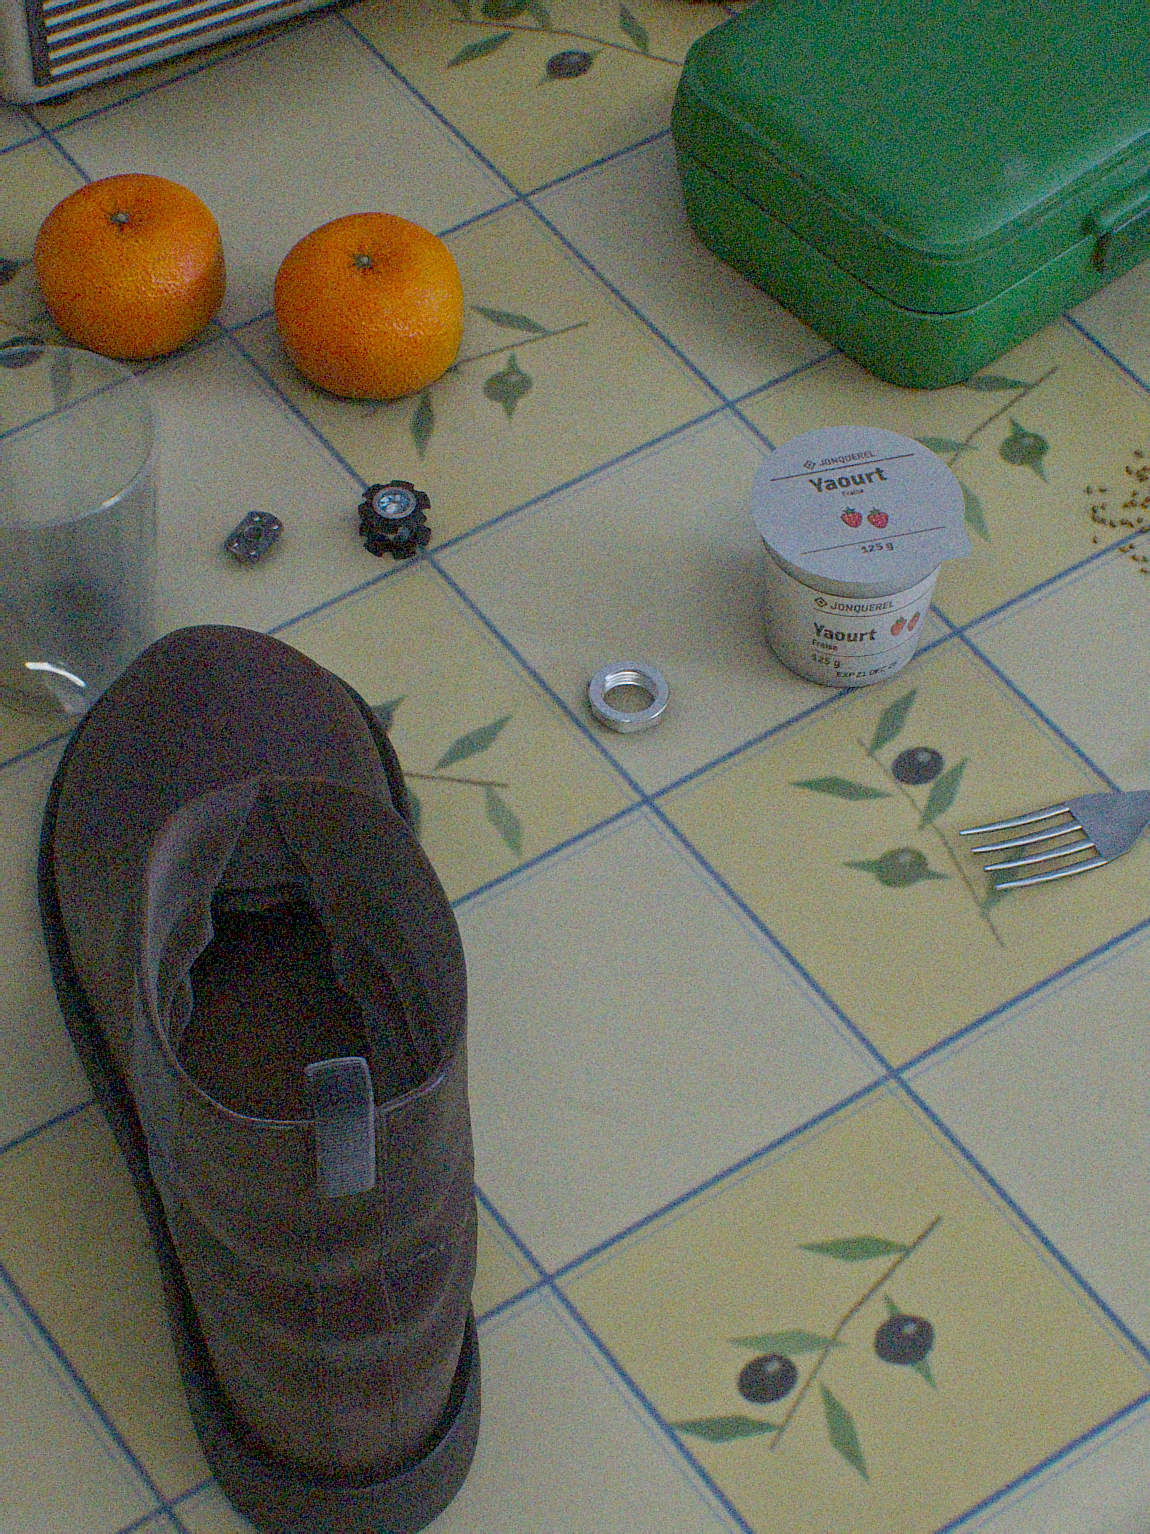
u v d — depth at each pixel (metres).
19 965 1.050
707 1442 0.958
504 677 1.123
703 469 1.180
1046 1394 0.970
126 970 0.955
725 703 1.118
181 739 1.032
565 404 1.198
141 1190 0.974
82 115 1.281
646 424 1.192
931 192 1.156
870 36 1.204
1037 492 1.178
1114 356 1.218
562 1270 0.990
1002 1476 0.954
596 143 1.278
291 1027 1.010
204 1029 1.010
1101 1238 1.000
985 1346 0.978
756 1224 1.001
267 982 1.023
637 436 1.189
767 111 1.181
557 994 1.048
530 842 1.083
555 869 1.076
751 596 1.146
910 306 1.164
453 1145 0.834
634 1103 1.025
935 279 1.155
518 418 1.193
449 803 1.091
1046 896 1.074
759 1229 1.000
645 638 1.134
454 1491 0.936
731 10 1.326
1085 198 1.177
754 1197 1.006
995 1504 0.949
